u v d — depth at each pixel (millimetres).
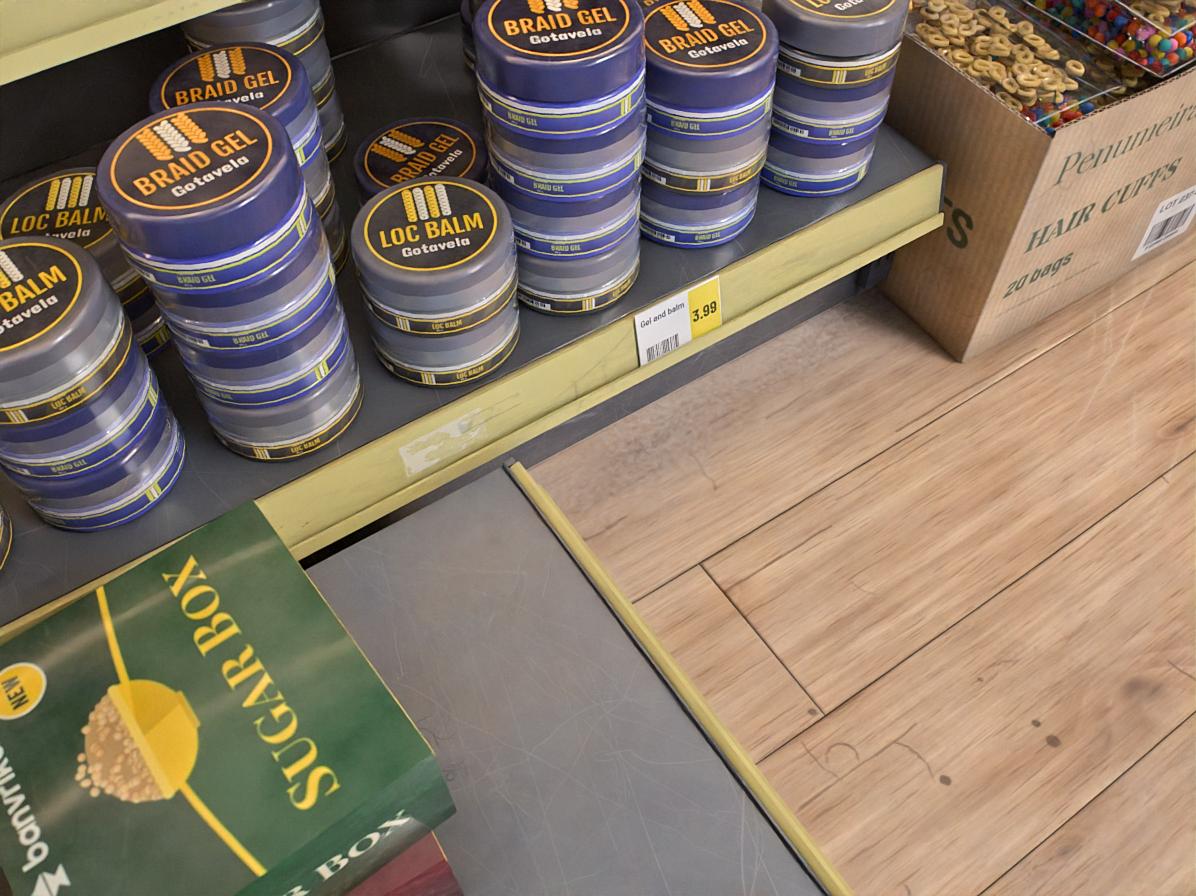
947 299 813
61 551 540
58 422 483
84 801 352
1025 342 850
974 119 701
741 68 568
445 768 500
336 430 574
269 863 339
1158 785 629
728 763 498
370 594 557
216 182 445
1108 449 783
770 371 833
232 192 441
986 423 799
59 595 521
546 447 756
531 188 563
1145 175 771
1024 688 669
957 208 756
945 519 747
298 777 357
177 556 410
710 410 809
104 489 523
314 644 387
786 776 637
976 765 639
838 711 661
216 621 393
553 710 517
